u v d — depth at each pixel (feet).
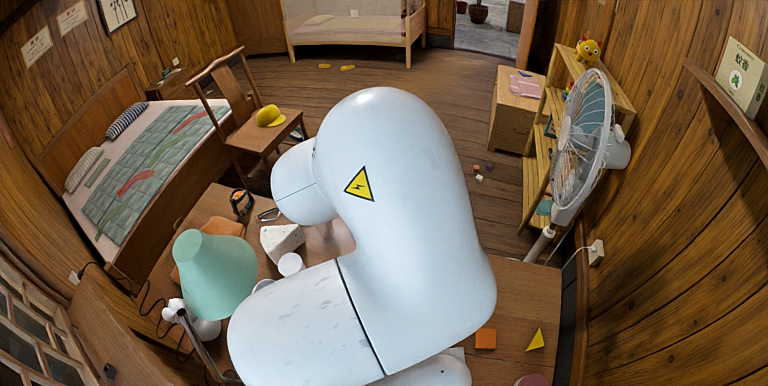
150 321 3.059
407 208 0.424
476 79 9.184
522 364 1.676
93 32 4.047
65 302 0.949
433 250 0.436
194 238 0.847
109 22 4.471
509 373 1.646
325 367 0.401
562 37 6.324
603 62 3.744
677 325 1.377
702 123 1.388
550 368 1.621
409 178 0.423
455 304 0.456
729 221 1.006
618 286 2.626
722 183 1.127
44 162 3.551
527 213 4.675
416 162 0.428
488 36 12.604
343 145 0.434
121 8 4.661
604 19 3.360
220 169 5.477
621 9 2.757
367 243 0.460
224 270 0.903
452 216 0.447
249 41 11.095
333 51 11.356
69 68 3.672
